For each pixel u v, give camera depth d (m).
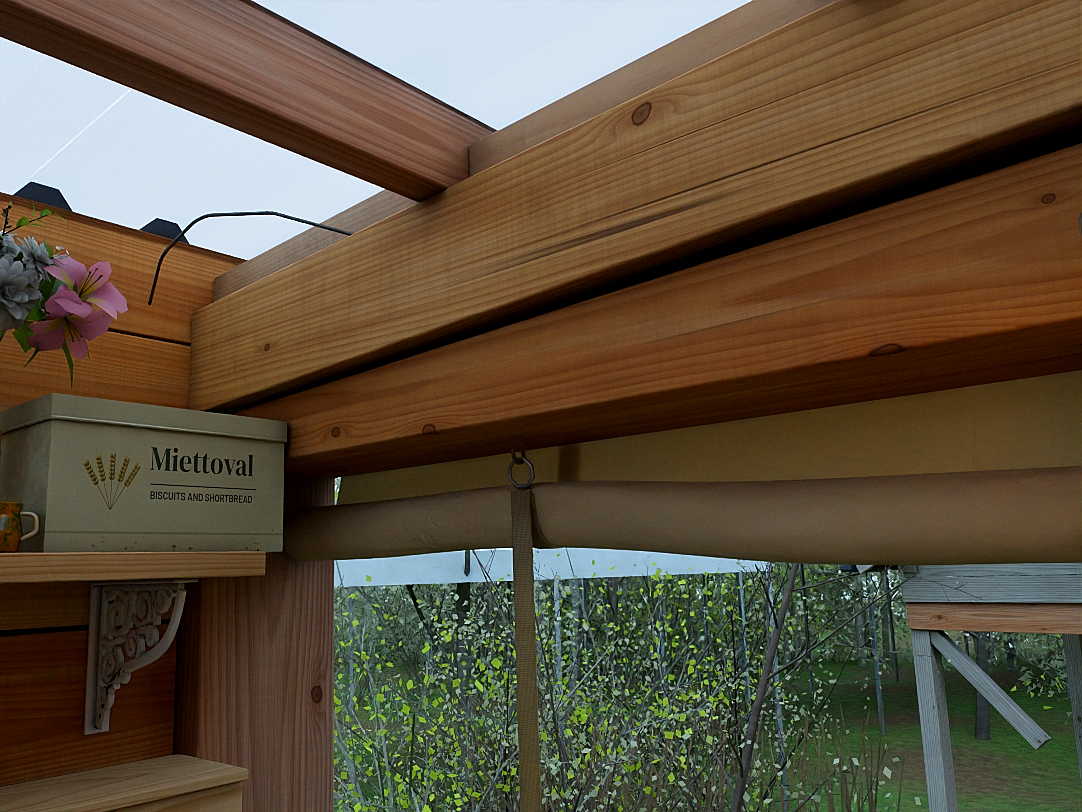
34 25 0.577
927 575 4.396
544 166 0.773
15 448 0.853
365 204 0.982
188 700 1.040
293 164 1.014
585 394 0.738
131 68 0.632
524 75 0.841
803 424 0.791
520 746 0.844
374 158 0.786
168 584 0.905
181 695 1.051
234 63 0.680
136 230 1.106
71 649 0.973
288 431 1.007
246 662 1.080
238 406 1.087
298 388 1.021
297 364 0.978
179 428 0.896
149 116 0.911
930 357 0.598
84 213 1.053
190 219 1.148
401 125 0.816
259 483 0.963
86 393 1.028
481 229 0.814
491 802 5.251
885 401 0.747
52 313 0.793
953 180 0.594
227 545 0.922
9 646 0.925
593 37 0.791
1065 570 3.875
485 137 0.870
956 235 0.561
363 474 1.181
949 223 0.564
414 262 0.870
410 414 0.876
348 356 0.920
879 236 0.593
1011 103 0.530
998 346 0.573
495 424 0.815
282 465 0.990
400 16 0.743
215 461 0.926
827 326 0.609
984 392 0.697
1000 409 0.686
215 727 1.036
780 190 0.623
